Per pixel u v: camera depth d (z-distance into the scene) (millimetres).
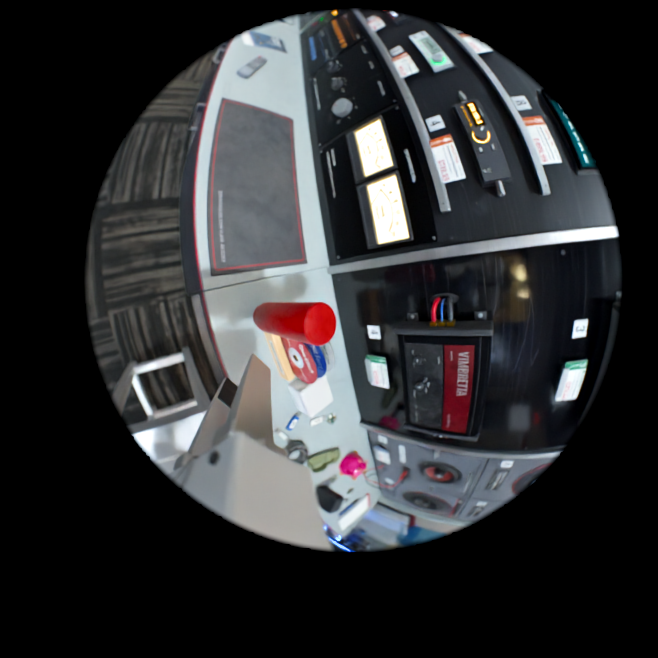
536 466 209
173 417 264
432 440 425
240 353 337
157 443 188
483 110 231
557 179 187
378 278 461
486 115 235
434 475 418
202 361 893
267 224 407
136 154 522
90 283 368
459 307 354
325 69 423
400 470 522
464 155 290
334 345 541
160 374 664
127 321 559
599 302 160
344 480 489
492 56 158
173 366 742
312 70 455
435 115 297
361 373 548
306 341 233
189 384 793
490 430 318
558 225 207
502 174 244
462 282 344
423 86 287
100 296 424
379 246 435
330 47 384
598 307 161
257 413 87
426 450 442
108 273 476
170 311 784
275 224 423
